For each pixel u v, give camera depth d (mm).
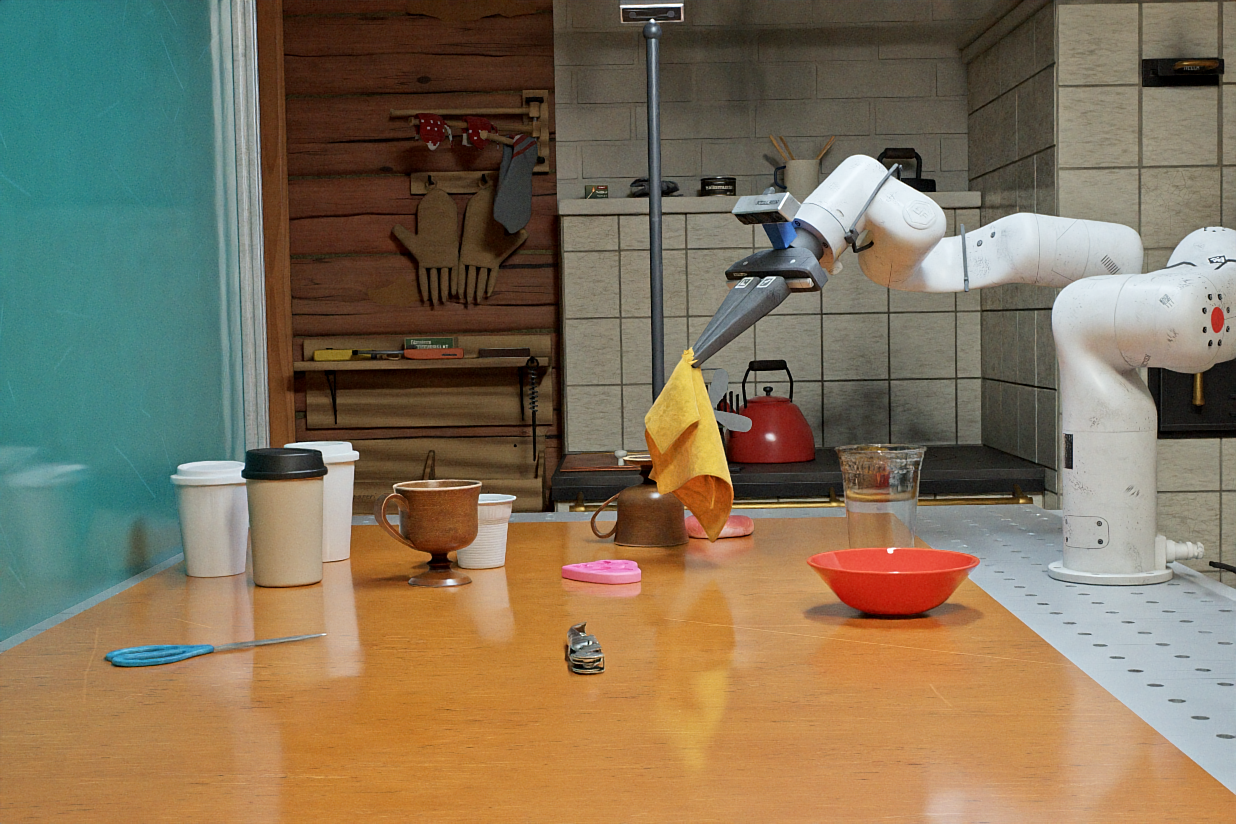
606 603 1628
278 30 3858
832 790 971
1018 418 3414
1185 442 3111
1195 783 971
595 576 1754
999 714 1147
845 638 1428
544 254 3912
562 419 3922
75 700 1245
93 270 1756
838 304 3757
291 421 3912
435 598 1677
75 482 1690
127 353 1865
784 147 3884
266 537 1760
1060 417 3109
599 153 3885
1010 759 1031
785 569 1826
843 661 1333
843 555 1608
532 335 3880
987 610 1550
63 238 1668
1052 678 1257
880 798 953
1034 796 951
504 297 3908
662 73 3873
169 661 1375
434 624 1532
